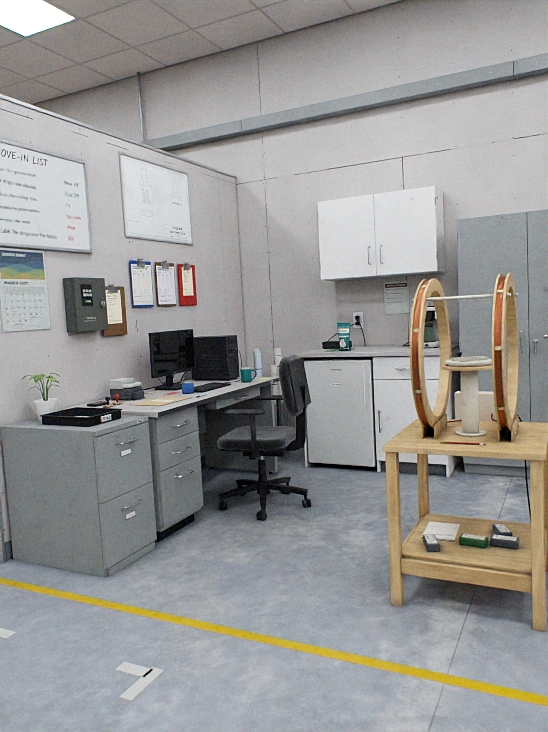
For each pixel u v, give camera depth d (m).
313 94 5.040
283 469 4.728
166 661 2.196
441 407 2.723
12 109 3.275
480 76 4.364
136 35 4.980
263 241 5.382
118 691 2.035
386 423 4.422
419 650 2.177
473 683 1.973
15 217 3.266
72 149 3.666
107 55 5.323
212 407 3.816
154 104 5.748
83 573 2.996
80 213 3.698
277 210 5.291
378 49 4.766
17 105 3.304
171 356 4.155
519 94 4.355
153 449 3.281
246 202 5.418
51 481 3.034
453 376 4.477
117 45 5.143
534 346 4.006
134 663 2.194
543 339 4.017
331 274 4.810
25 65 5.441
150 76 5.737
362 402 4.488
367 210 4.629
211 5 4.559
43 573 3.023
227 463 4.771
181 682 2.066
